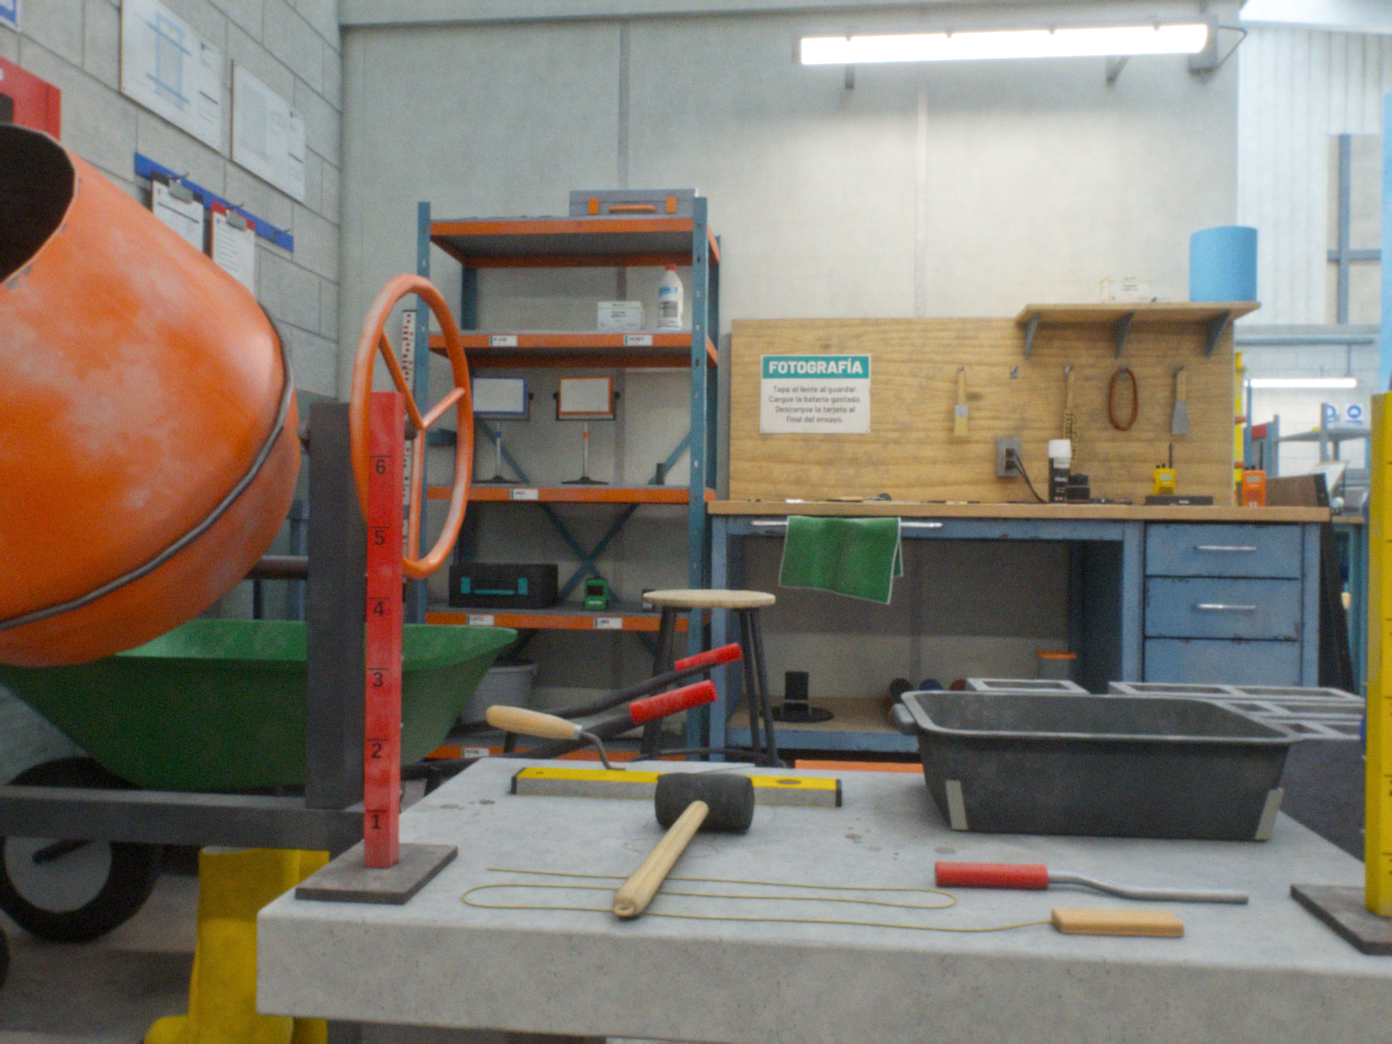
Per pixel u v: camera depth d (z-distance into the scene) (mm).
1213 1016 848
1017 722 1424
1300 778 1506
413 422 1292
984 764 1177
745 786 1168
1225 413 3499
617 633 3747
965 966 868
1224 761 1157
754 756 2801
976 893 1000
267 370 1327
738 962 888
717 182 3714
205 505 1241
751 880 1028
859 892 998
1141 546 2902
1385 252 10344
